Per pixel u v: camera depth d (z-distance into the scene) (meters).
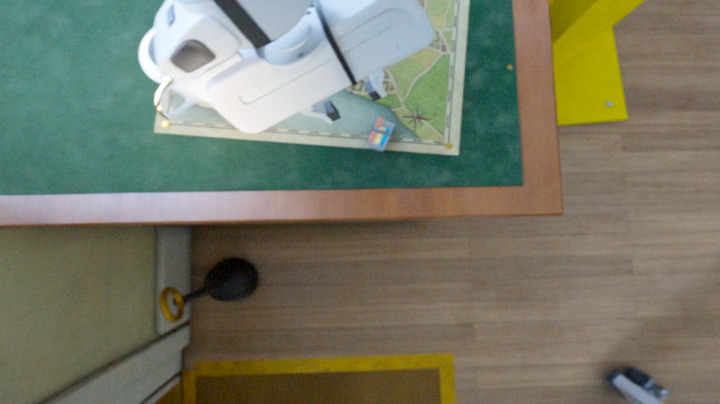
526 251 1.107
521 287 1.098
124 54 0.486
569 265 1.108
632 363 1.091
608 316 1.100
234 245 1.082
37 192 0.470
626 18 1.174
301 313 1.073
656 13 1.178
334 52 0.315
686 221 1.129
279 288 1.077
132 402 0.817
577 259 1.110
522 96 0.501
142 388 0.856
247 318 1.067
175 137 0.480
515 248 1.107
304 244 1.089
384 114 0.491
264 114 0.372
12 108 0.477
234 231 1.085
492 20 0.506
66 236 0.635
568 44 0.977
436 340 1.079
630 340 1.096
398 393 1.061
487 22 0.505
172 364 0.998
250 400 1.047
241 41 0.274
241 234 1.085
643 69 1.162
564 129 1.140
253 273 1.052
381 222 1.100
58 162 0.473
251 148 0.482
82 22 0.488
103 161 0.475
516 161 0.492
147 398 0.886
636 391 0.967
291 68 0.318
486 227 1.109
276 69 0.331
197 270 1.073
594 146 1.138
